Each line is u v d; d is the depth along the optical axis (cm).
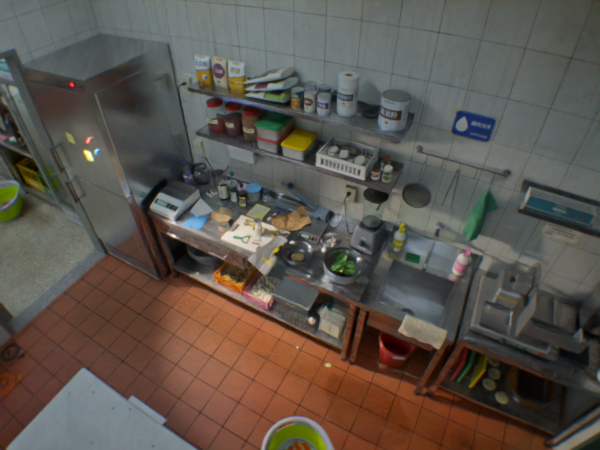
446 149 211.5
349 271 243.5
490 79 177.5
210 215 292.8
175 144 305.2
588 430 201.8
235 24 229.1
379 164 218.1
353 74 200.1
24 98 266.1
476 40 170.2
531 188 186.4
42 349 296.5
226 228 276.3
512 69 169.8
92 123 237.6
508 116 183.5
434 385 255.3
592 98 159.0
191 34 250.2
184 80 273.4
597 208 183.8
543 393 237.2
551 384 241.6
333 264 253.7
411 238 262.5
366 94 215.6
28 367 284.0
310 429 236.6
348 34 199.2
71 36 272.6
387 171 215.1
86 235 398.0
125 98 246.5
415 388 267.1
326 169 231.7
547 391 236.1
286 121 240.7
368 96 215.8
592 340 205.2
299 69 227.1
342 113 209.7
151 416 181.3
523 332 193.9
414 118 210.0
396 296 267.5
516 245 225.2
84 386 190.1
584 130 168.6
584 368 192.7
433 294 258.2
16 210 416.3
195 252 348.8
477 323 210.0
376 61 200.9
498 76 174.8
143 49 253.4
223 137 262.0
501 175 199.2
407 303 262.8
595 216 179.2
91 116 233.2
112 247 357.2
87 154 266.2
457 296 232.8
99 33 292.5
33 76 241.2
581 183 183.6
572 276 217.4
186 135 313.7
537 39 157.0
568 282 221.3
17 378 276.5
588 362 194.9
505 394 243.5
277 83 217.2
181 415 259.8
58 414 178.4
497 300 216.2
